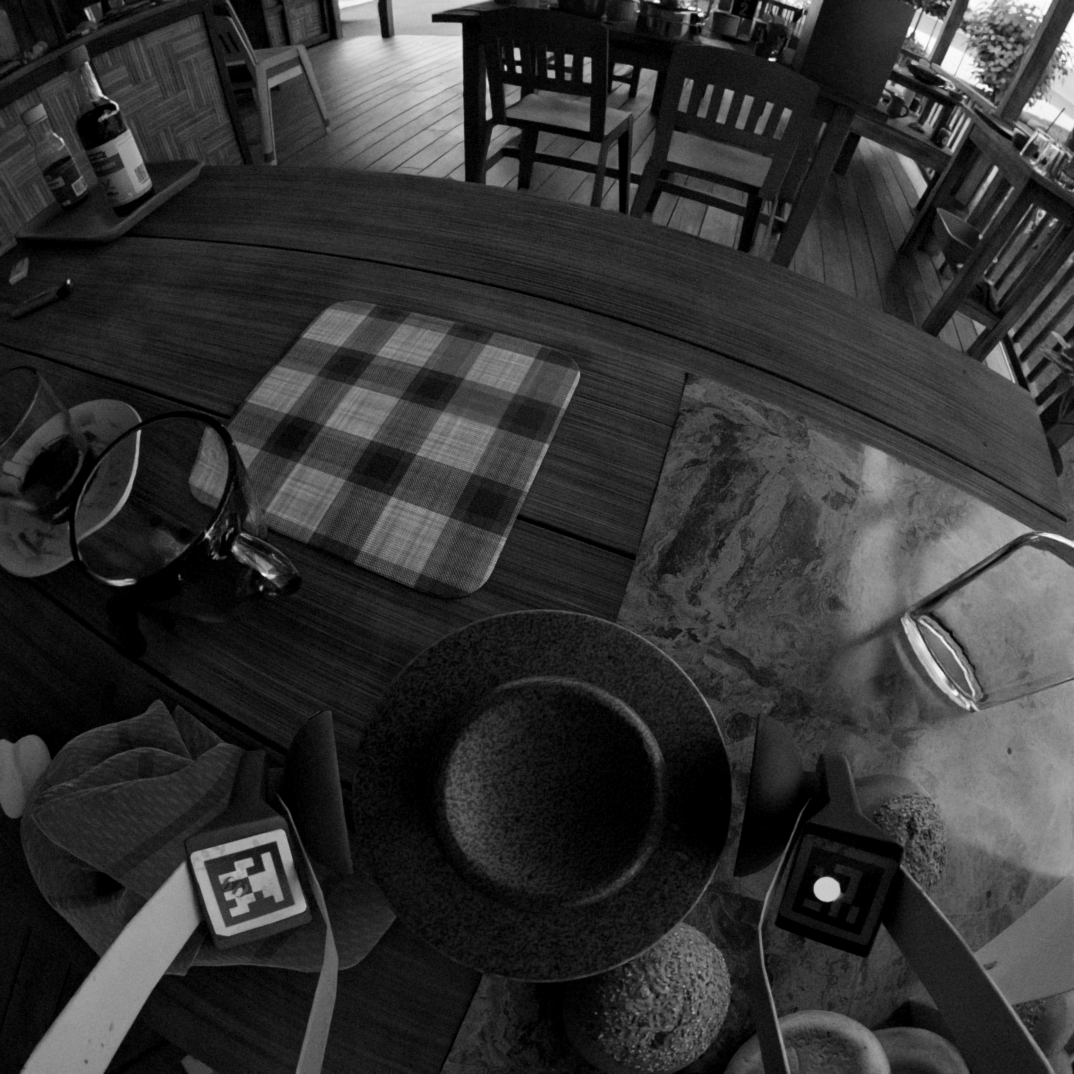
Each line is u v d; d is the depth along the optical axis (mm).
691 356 355
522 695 116
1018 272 2142
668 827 115
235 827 75
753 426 328
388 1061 161
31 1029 527
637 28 1029
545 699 117
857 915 68
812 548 288
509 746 115
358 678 243
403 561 271
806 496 305
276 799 101
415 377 329
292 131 2200
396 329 350
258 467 293
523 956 100
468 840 102
